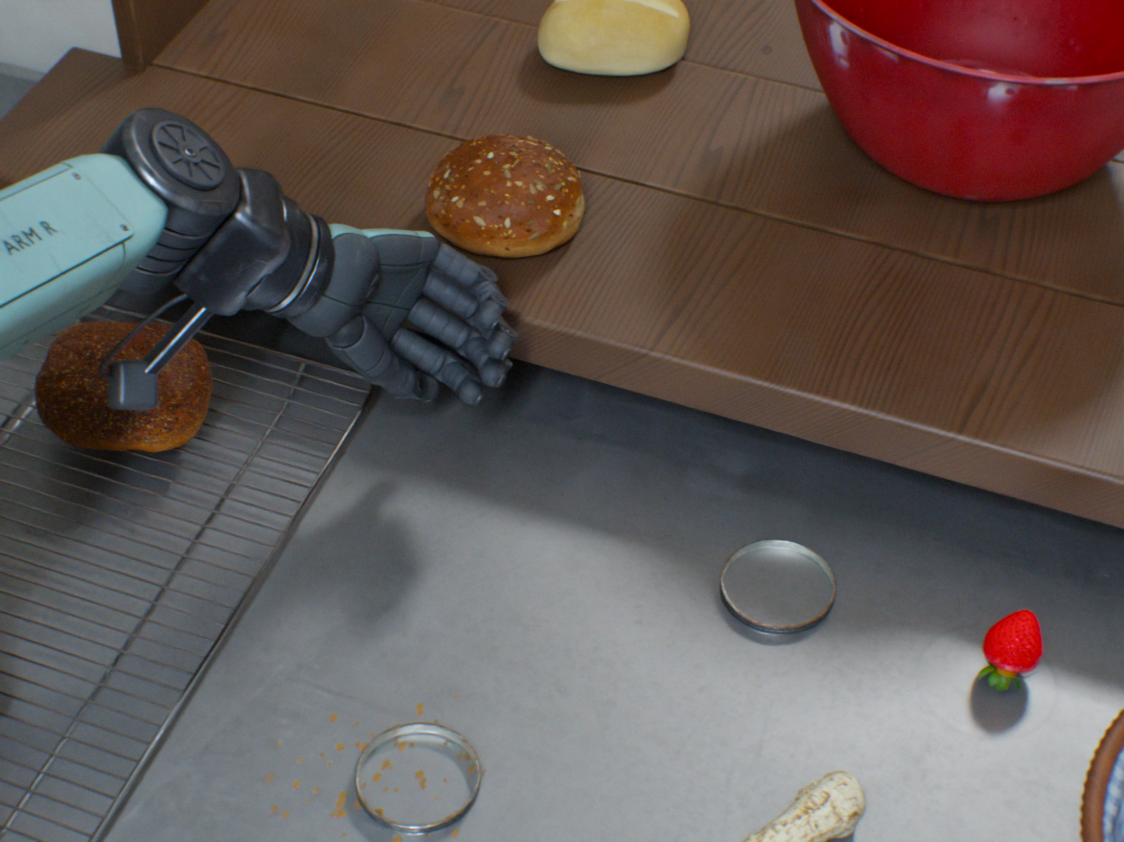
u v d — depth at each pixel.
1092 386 1.138
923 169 1.207
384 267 1.088
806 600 1.129
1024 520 1.171
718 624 1.116
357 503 1.183
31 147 1.302
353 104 1.334
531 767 1.048
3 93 1.429
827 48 1.179
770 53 1.374
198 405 1.180
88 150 1.300
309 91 1.345
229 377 1.260
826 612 1.115
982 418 1.120
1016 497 1.125
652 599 1.130
